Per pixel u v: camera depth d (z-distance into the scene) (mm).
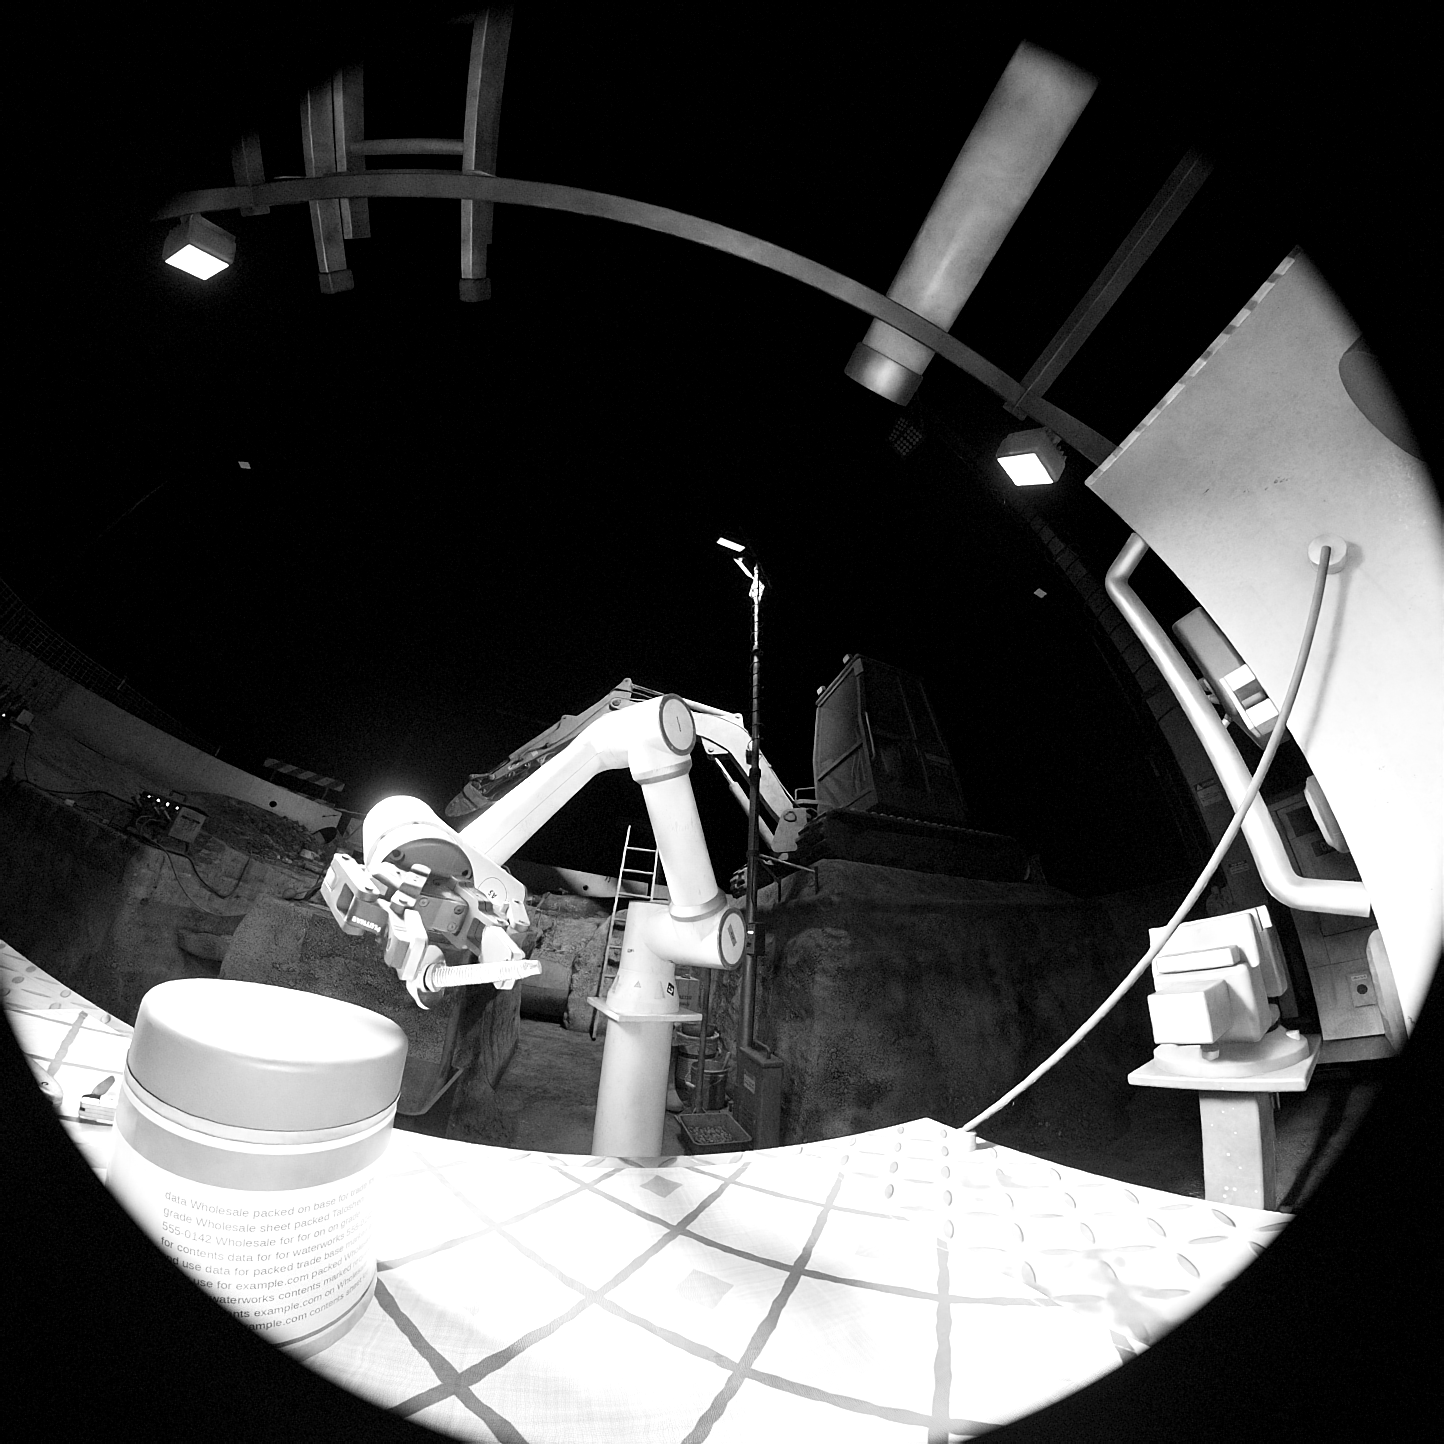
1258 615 155
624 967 693
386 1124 99
